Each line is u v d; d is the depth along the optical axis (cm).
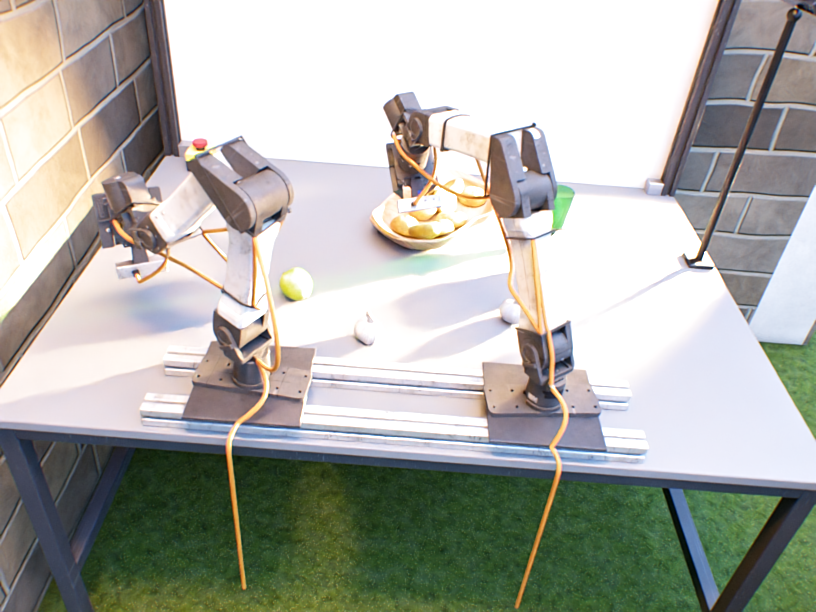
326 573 177.0
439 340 142.5
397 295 153.8
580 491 203.4
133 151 201.9
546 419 120.2
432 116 121.1
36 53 145.1
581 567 183.5
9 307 142.2
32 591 161.2
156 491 193.2
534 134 109.0
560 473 112.2
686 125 188.6
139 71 201.8
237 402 118.3
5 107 135.3
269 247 104.3
